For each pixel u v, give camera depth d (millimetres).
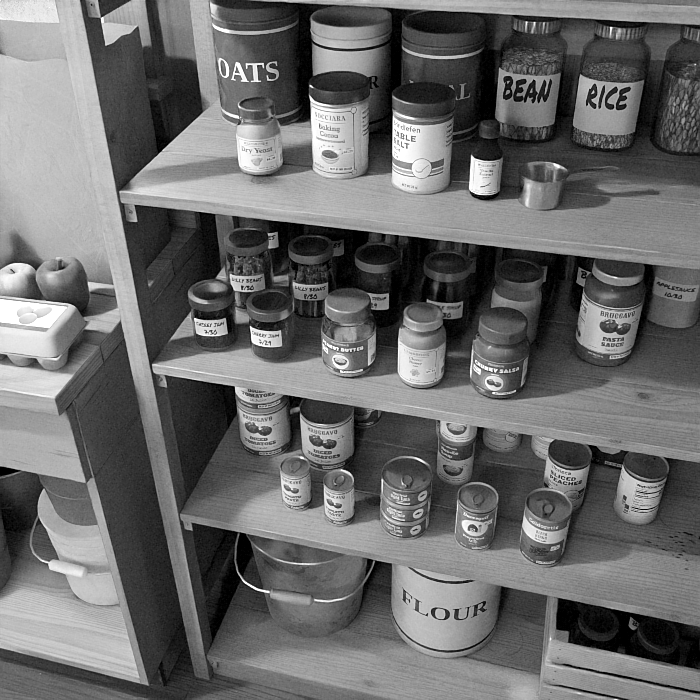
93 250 1496
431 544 1504
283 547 1693
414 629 1793
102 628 1873
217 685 1872
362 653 1825
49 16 1615
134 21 1474
